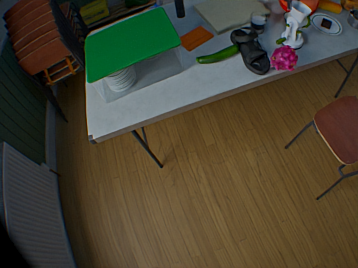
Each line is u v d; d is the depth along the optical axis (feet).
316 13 4.238
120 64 2.716
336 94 5.954
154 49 2.839
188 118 5.735
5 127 3.093
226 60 3.497
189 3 4.352
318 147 5.297
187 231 4.284
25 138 3.819
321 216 4.395
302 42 3.606
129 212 4.435
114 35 3.033
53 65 4.508
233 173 5.000
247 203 4.633
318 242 4.070
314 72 6.542
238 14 3.958
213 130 5.564
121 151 5.224
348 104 4.215
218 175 4.975
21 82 4.139
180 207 4.568
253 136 5.479
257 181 4.896
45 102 5.338
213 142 5.399
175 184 4.846
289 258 3.923
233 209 4.564
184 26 3.947
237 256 3.996
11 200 2.329
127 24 3.157
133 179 4.864
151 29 3.061
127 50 2.847
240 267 3.857
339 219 4.315
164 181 4.874
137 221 4.337
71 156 5.066
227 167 5.075
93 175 4.843
